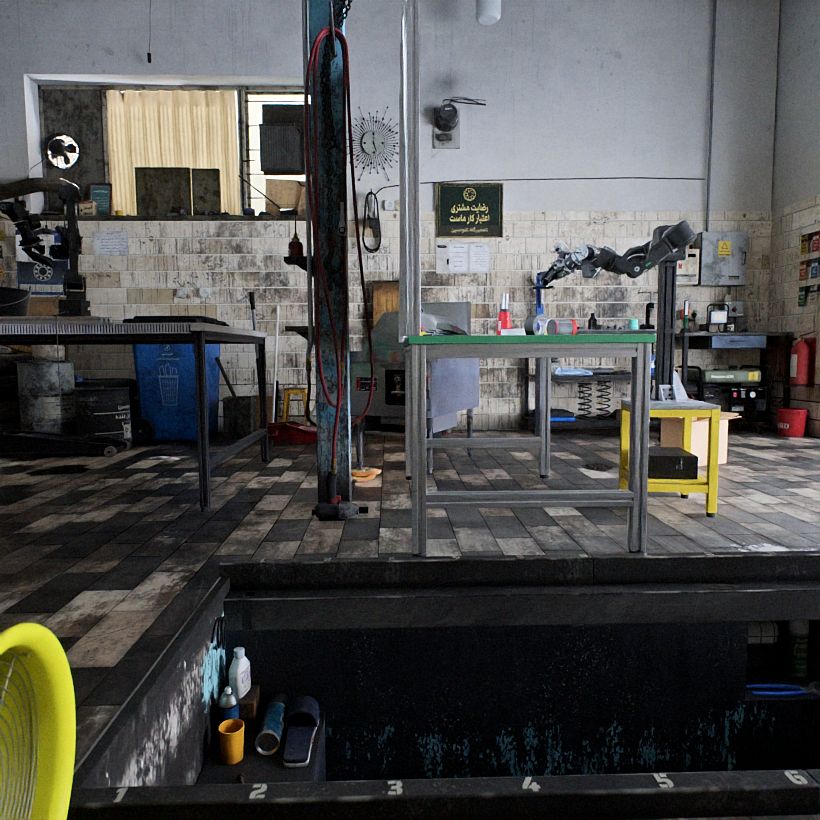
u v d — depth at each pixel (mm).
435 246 5314
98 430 4393
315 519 2555
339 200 2557
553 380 4994
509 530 2379
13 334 2595
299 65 5175
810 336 4897
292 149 5385
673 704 1901
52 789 760
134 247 5244
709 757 1919
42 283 5247
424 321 3643
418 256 1955
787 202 5194
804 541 2219
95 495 3016
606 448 4374
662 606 1873
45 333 2571
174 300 5291
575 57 5232
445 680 1874
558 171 5308
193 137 5377
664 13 5221
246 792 905
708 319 5218
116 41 5118
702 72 5272
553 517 2562
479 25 5188
